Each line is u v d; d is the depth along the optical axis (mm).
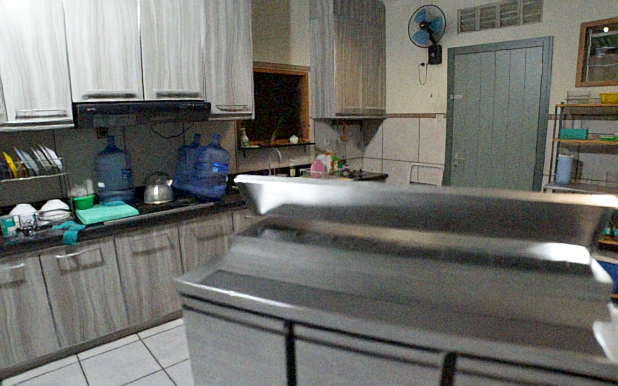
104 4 2096
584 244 1163
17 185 2207
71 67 2039
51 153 2108
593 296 984
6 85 1832
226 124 3237
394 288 1145
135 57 2290
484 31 3197
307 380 1092
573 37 2676
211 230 2615
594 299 984
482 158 3446
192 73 2586
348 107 3764
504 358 819
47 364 1973
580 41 2640
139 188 2775
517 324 900
